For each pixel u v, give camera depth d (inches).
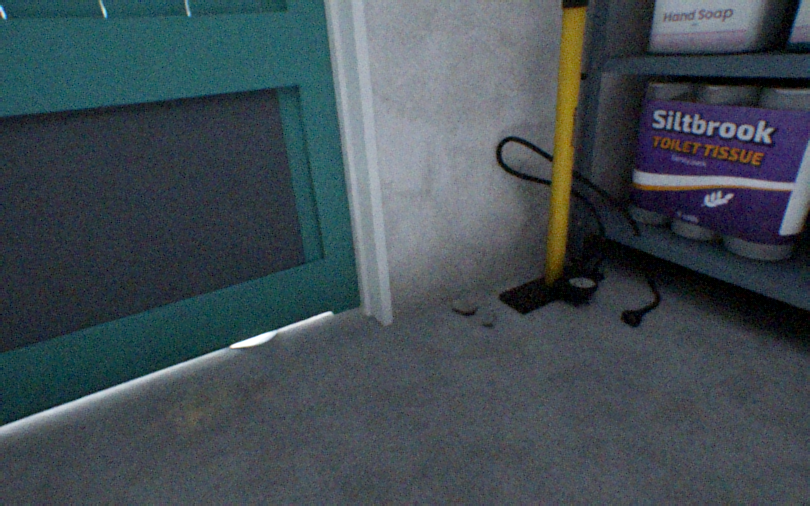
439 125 33.82
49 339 28.44
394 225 34.73
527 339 34.66
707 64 30.65
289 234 34.44
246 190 31.70
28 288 27.04
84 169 26.49
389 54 29.98
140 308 30.65
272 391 31.12
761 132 31.22
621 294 39.52
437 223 36.81
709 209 35.59
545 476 24.00
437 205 36.20
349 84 30.71
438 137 34.12
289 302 35.78
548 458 24.99
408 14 29.73
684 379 29.81
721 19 31.15
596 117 38.71
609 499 22.63
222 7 27.51
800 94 29.07
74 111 25.39
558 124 34.48
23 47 23.16
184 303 31.57
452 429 27.24
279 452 26.43
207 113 28.83
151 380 32.87
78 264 27.93
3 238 25.67
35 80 23.78
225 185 30.86
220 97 28.91
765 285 31.33
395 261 35.91
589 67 37.92
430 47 31.33
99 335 29.42
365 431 27.49
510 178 39.29
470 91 34.22
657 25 34.67
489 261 41.36
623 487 23.17
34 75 23.69
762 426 26.12
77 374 29.52
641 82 43.97
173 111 27.83
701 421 26.65
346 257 37.09
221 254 32.28
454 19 31.55
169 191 29.19
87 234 27.65
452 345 34.56
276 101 30.75
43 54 23.61
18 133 24.51
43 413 30.53
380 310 37.03
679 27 33.35
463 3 31.49
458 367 32.26
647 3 40.77
